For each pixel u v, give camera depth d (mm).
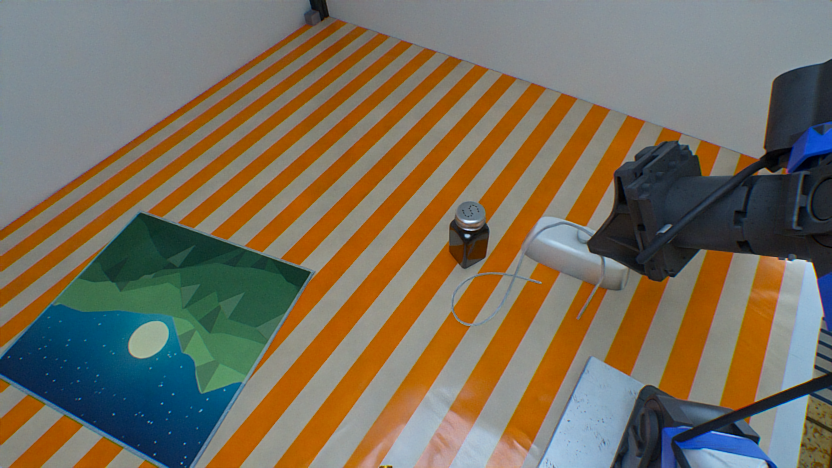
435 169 787
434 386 557
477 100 899
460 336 596
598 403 520
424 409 541
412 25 1002
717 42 678
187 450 523
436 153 811
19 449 534
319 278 662
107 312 642
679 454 322
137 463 519
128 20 778
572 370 561
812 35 604
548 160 786
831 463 1245
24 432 546
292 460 514
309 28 1106
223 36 946
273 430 535
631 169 342
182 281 668
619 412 513
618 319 599
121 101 829
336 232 713
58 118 753
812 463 1248
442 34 971
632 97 820
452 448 513
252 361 587
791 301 601
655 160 338
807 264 638
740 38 657
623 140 808
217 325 621
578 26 786
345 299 638
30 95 705
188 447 525
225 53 968
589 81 848
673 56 729
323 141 847
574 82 868
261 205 756
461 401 545
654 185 335
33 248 724
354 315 622
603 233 421
